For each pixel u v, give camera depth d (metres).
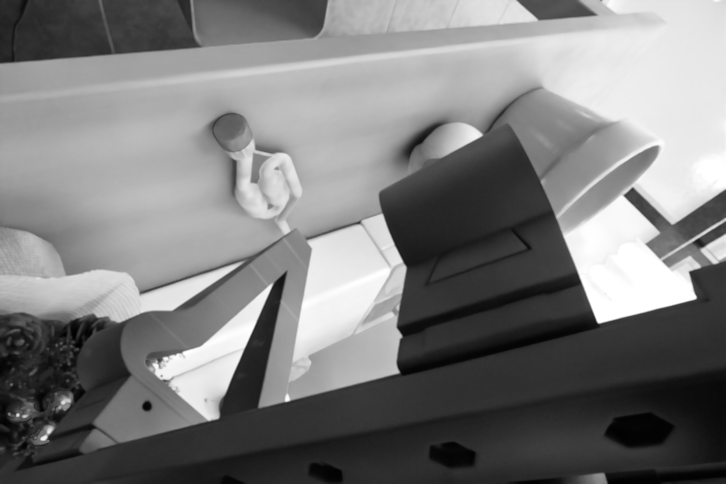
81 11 0.809
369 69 0.290
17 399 0.173
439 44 0.313
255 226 0.378
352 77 0.288
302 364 0.594
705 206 1.541
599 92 0.526
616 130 0.365
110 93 0.211
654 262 1.683
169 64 0.227
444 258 0.051
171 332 0.097
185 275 0.385
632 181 0.445
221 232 0.358
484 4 1.351
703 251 1.622
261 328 0.128
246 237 0.385
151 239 0.319
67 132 0.217
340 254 0.442
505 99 0.420
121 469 0.060
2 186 0.223
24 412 0.161
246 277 0.120
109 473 0.061
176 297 0.372
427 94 0.347
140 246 0.320
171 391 0.093
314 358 0.759
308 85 0.274
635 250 1.719
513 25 0.363
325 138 0.327
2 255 0.231
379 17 1.181
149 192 0.279
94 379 0.093
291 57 0.258
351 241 0.454
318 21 0.833
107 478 0.060
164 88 0.224
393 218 0.055
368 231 0.469
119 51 0.903
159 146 0.253
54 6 0.781
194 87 0.233
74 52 0.860
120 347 0.086
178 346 0.097
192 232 0.338
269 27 0.815
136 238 0.310
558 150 0.386
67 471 0.070
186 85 0.229
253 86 0.252
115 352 0.087
